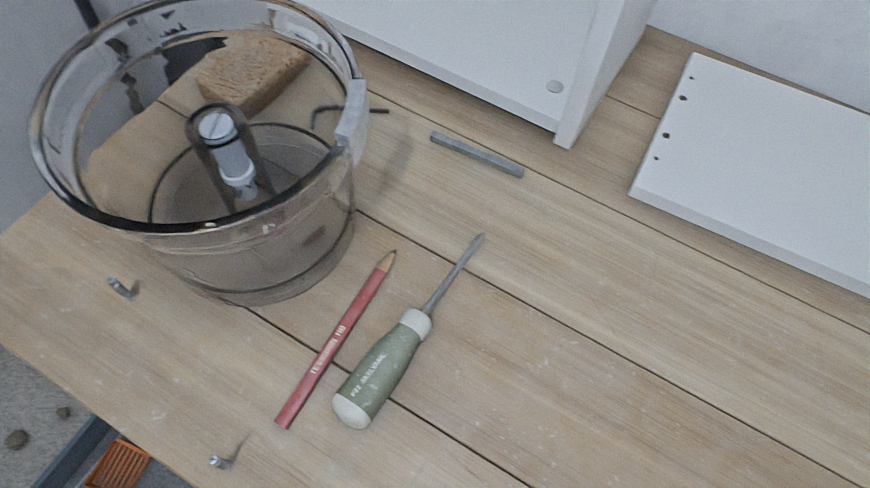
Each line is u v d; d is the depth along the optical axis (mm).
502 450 427
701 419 441
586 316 480
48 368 449
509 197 535
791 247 495
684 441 433
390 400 443
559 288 491
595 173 550
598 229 520
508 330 472
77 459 1222
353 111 367
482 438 431
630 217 529
